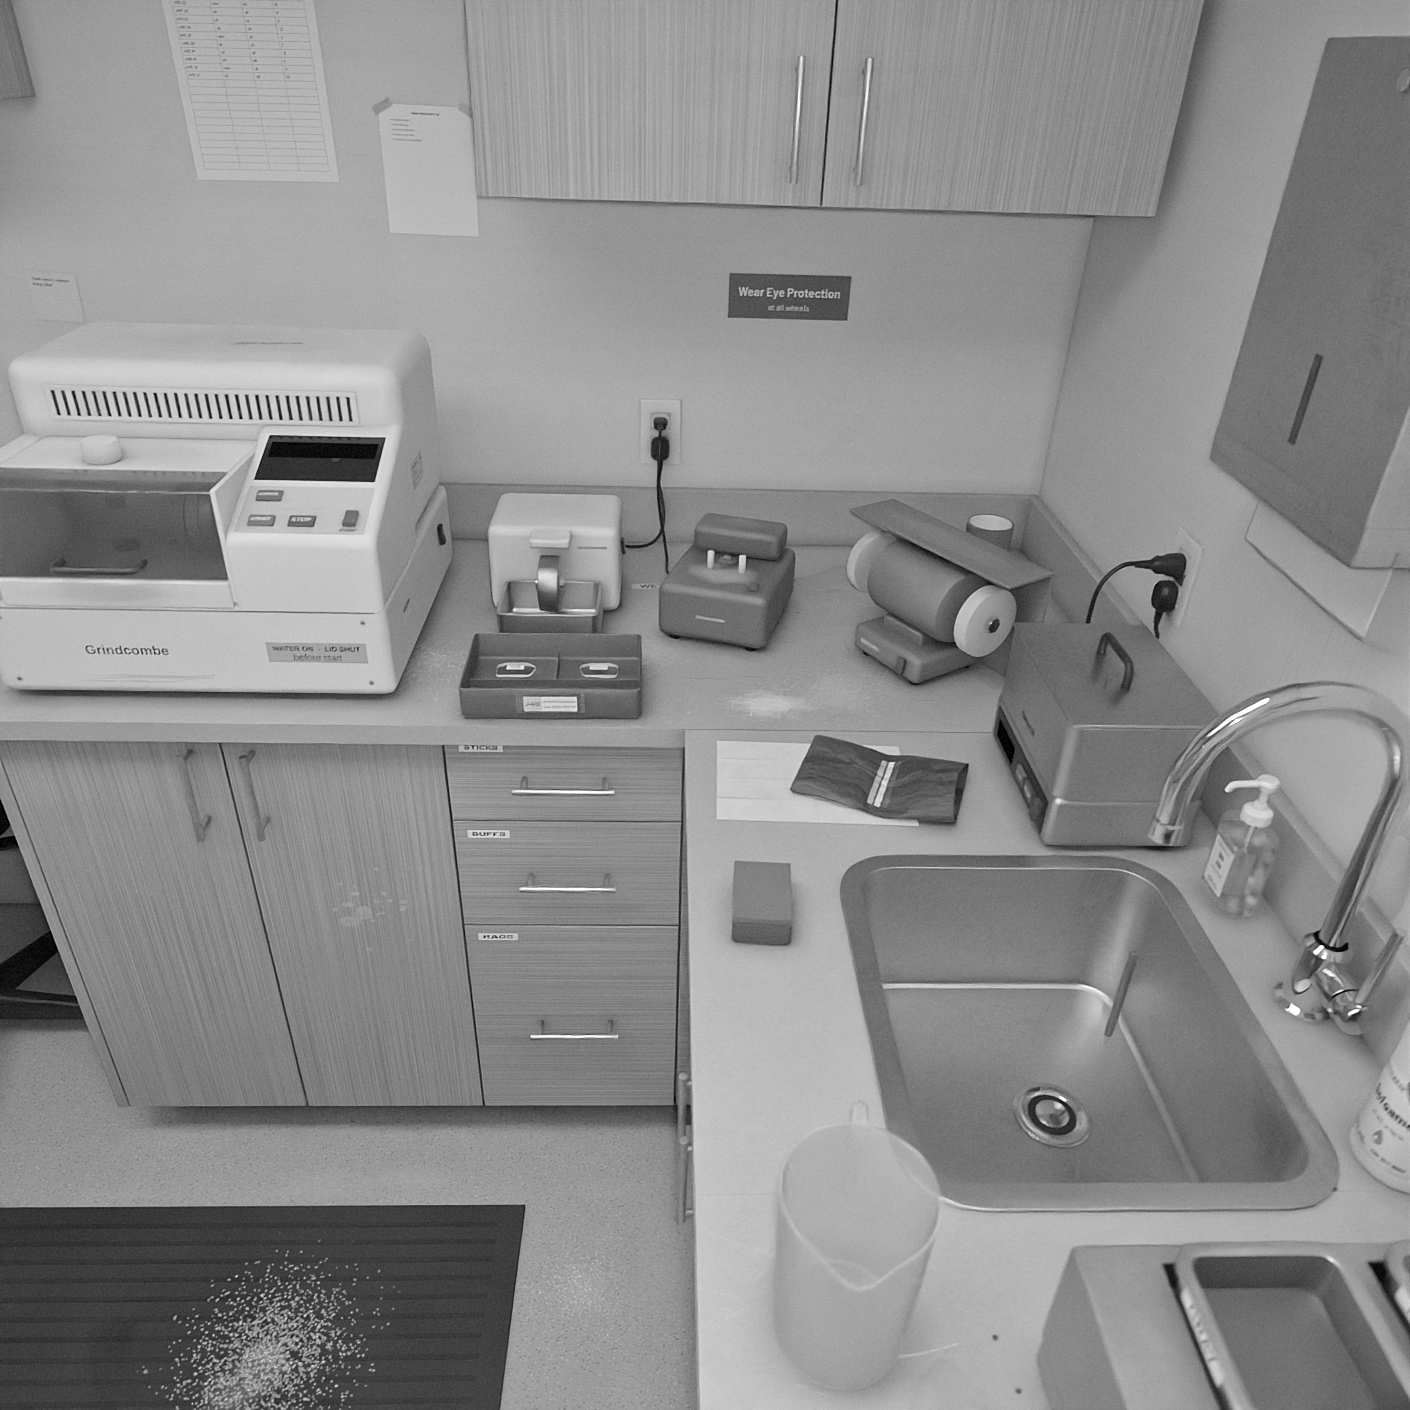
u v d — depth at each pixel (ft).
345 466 4.626
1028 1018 4.033
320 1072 5.905
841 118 4.472
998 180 4.609
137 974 5.490
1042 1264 2.647
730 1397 2.364
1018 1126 3.623
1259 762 4.011
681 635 5.350
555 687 4.904
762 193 4.611
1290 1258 2.139
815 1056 3.176
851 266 5.733
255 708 4.722
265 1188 5.970
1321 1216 2.782
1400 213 2.771
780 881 3.664
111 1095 6.460
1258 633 4.029
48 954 7.078
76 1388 5.047
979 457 6.299
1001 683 5.114
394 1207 5.878
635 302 5.799
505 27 4.275
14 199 5.460
